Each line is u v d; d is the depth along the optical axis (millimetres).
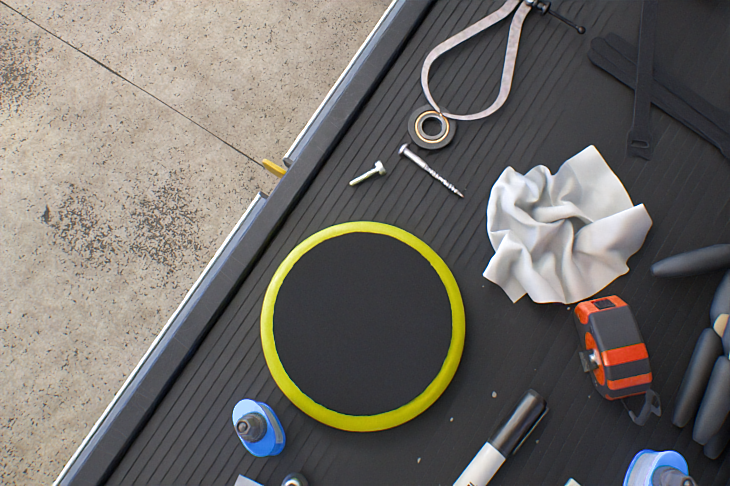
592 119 754
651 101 752
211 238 1616
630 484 656
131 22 1745
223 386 701
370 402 661
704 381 671
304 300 684
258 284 724
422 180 744
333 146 749
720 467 674
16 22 1752
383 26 859
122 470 686
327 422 664
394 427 689
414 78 770
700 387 670
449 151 750
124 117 1688
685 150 743
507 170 741
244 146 1664
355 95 758
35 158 1671
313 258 693
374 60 767
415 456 682
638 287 713
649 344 700
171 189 1645
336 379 666
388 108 763
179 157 1662
